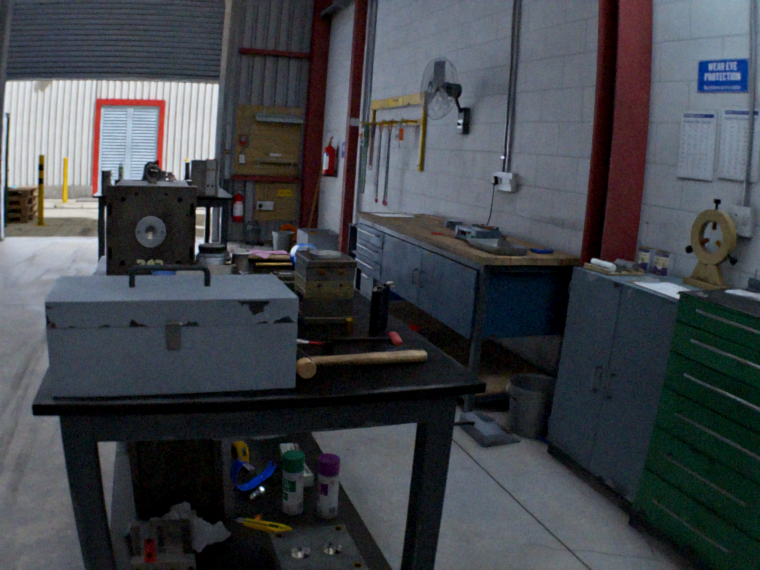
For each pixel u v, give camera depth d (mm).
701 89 2336
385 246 4167
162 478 1692
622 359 2262
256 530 1662
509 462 2634
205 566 1463
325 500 1747
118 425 986
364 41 6417
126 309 952
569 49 3228
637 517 2070
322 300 1515
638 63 2593
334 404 1076
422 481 1231
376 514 2171
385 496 2304
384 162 6022
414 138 5324
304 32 8125
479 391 1180
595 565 1862
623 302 2263
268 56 8031
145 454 1659
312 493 1900
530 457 2688
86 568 1011
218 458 1715
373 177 6323
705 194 2364
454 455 2684
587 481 2448
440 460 1232
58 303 906
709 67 2276
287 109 8265
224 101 7942
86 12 6986
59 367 924
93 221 9558
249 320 1037
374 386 1130
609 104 2752
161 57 7485
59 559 1645
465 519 2164
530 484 2439
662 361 2052
